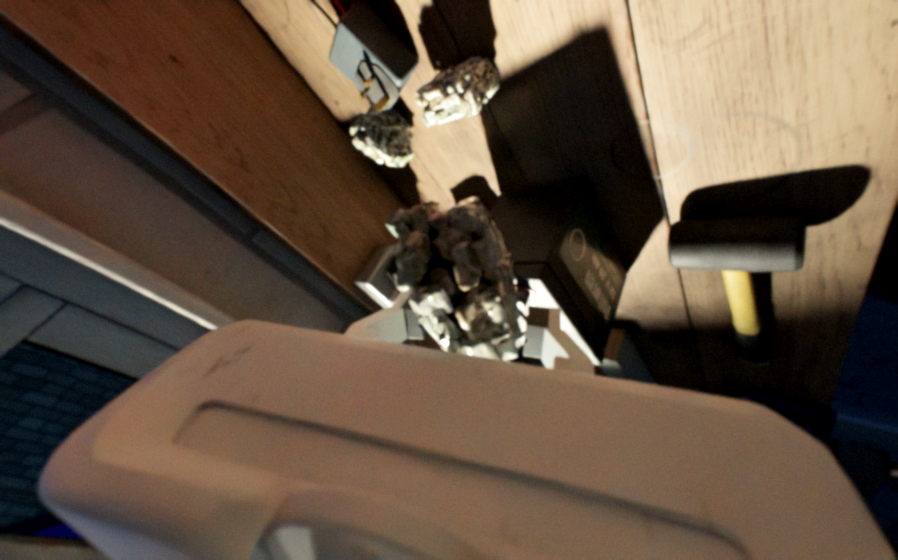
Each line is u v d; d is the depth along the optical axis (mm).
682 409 98
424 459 93
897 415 1892
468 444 93
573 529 77
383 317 155
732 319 474
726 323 514
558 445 91
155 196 437
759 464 85
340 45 367
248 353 128
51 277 477
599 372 892
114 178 412
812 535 74
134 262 394
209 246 479
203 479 82
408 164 556
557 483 84
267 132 478
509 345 152
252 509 80
